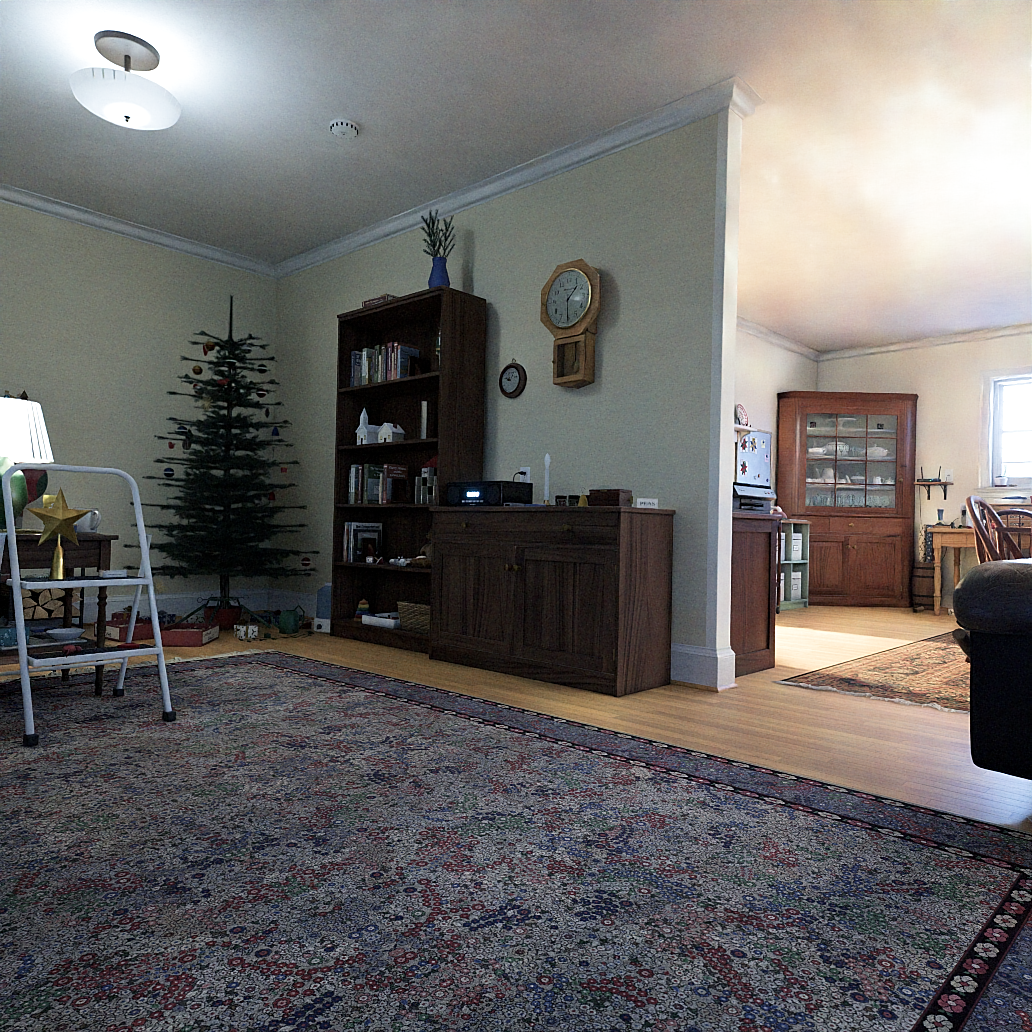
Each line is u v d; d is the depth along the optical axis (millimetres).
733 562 3670
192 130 3885
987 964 1277
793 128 3724
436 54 3203
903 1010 1146
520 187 4221
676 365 3535
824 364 8309
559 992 1156
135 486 2899
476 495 3893
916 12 2915
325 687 3218
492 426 4325
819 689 3441
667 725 2743
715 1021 1101
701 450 3436
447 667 3751
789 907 1436
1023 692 1959
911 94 3439
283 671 3546
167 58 3300
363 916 1363
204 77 3426
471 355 4250
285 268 5778
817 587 7496
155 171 4353
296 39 3137
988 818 1942
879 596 7522
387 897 1432
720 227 3406
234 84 3469
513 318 4238
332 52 3213
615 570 3190
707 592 3397
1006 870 1635
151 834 1702
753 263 5564
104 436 5050
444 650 3907
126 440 5147
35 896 1428
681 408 3511
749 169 4140
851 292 6195
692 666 3418
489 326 4363
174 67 3362
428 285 4344
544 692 3235
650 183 3661
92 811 1831
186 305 5432
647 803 1947
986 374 7288
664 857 1632
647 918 1378
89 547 2981
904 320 6977
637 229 3702
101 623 3010
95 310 5012
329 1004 1119
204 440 4751
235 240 5362
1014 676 1975
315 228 5097
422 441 4188
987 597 1993
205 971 1198
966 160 4027
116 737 2442
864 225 4863
